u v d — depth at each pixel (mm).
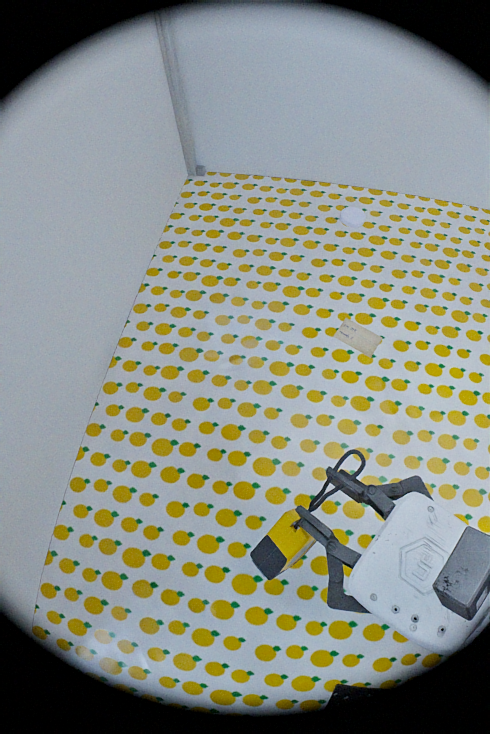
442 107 485
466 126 502
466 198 639
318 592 374
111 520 415
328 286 566
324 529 264
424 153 574
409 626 192
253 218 642
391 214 640
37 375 353
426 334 521
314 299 555
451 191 633
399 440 451
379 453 444
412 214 640
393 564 221
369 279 571
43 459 378
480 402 469
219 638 354
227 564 391
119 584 381
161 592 377
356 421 464
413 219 634
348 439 454
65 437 420
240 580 383
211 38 453
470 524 398
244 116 579
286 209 651
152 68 457
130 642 350
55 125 302
